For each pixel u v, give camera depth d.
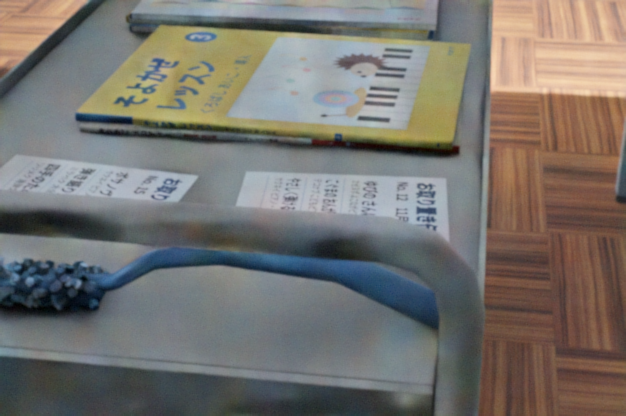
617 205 2.645
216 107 0.915
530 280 2.342
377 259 0.556
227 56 1.024
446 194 0.803
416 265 0.553
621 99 3.237
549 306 2.253
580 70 3.448
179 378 0.616
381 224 0.554
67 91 0.983
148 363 0.621
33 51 1.034
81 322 0.657
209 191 0.809
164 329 0.651
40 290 0.659
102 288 0.663
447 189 0.812
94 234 0.574
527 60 3.528
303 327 0.652
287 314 0.665
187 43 1.055
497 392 2.000
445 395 0.587
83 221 0.571
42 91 0.983
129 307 0.672
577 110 3.164
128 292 0.687
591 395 1.993
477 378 0.585
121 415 0.634
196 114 0.902
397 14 1.112
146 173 0.834
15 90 0.985
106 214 0.570
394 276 0.637
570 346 2.128
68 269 0.668
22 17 3.914
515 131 3.032
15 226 0.578
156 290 0.689
